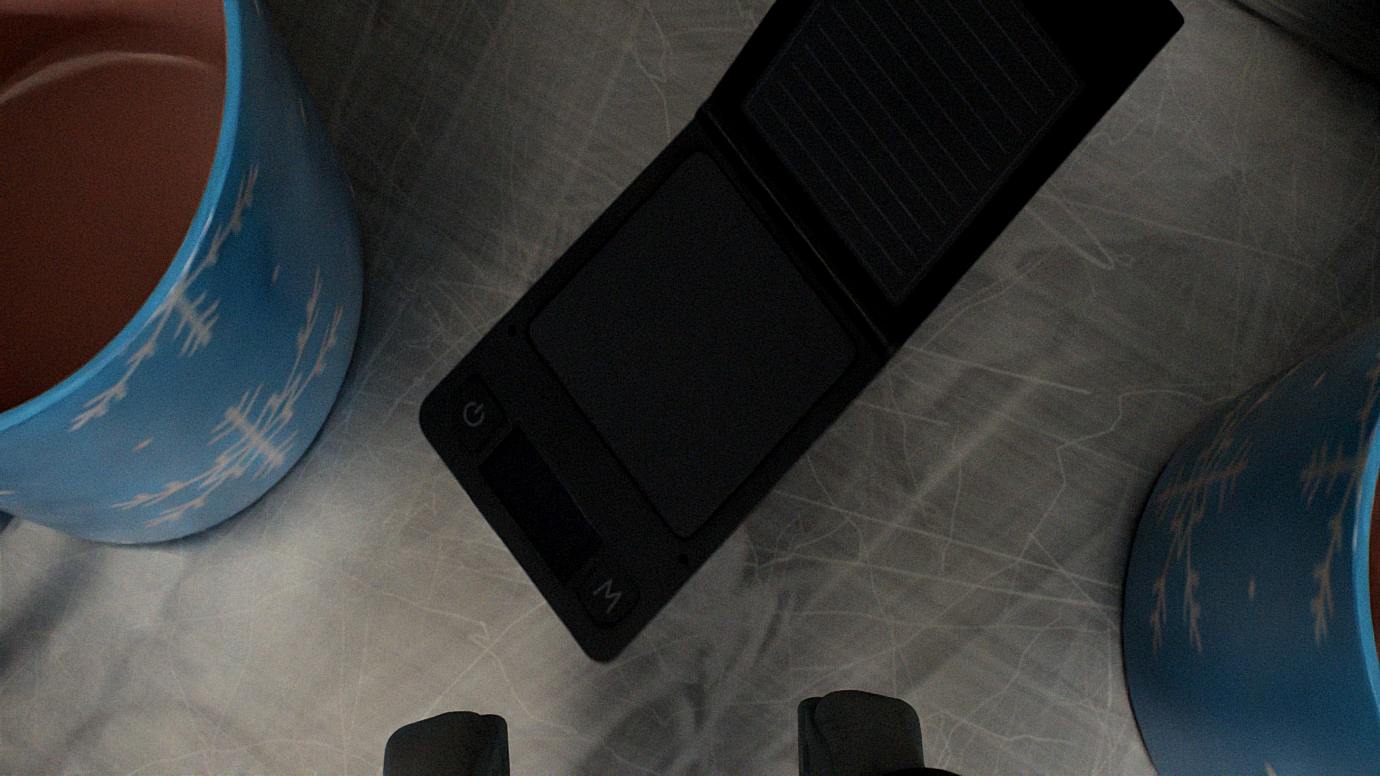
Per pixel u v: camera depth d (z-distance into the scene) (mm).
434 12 385
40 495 294
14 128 372
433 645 367
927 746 368
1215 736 322
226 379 297
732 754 366
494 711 366
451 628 368
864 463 375
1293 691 279
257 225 277
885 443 376
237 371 299
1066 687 371
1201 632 320
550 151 382
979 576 373
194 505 342
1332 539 262
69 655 364
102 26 372
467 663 367
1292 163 387
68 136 372
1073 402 379
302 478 371
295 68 319
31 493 291
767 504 373
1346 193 387
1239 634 300
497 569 370
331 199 334
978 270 382
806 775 195
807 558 372
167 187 372
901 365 378
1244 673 300
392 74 383
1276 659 284
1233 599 303
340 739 364
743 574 371
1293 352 382
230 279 273
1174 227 385
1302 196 386
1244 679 300
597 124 383
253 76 265
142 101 374
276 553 369
